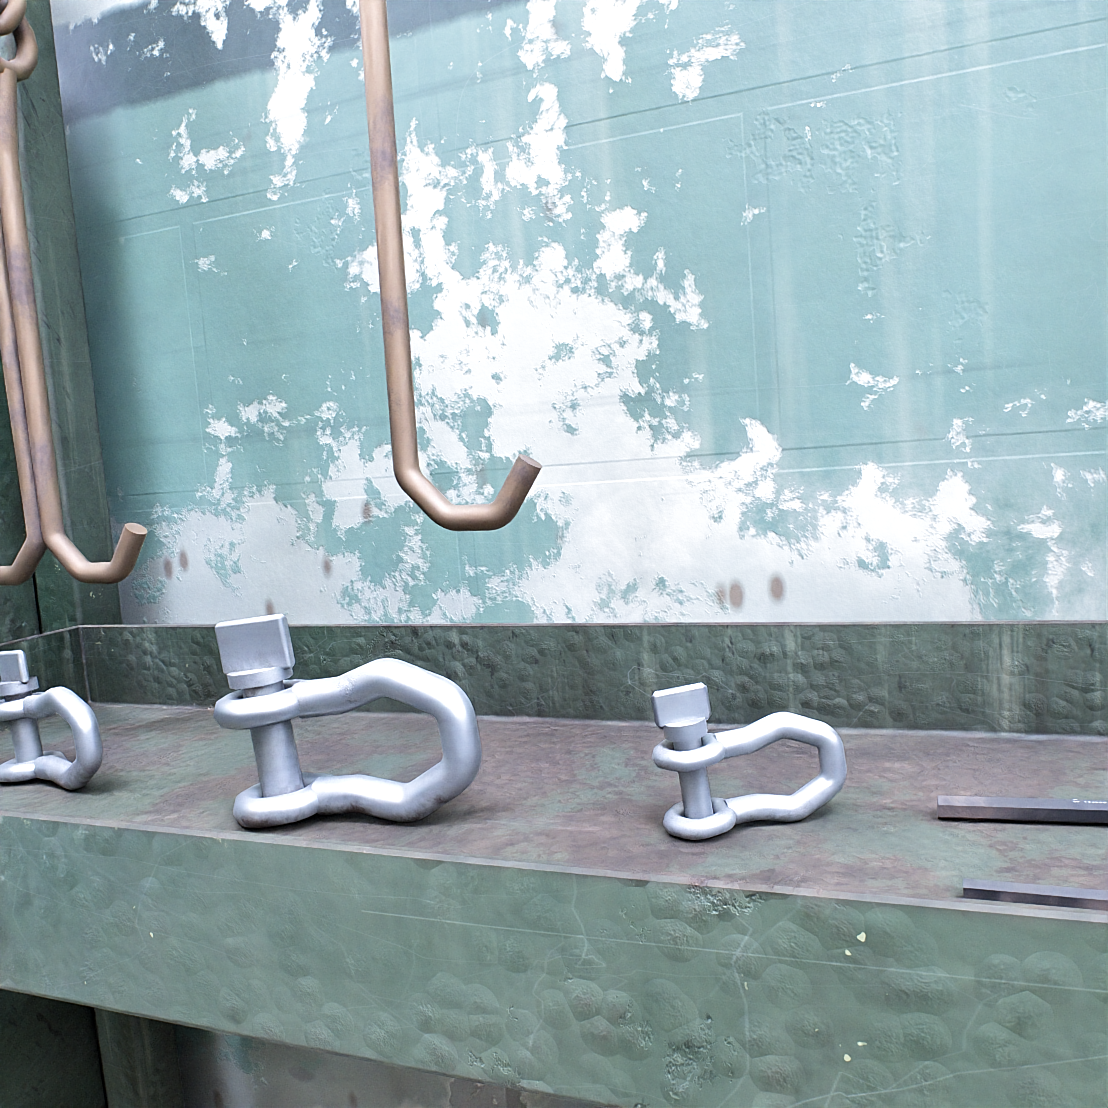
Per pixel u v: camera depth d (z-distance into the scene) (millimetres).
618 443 591
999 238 502
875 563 545
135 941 277
